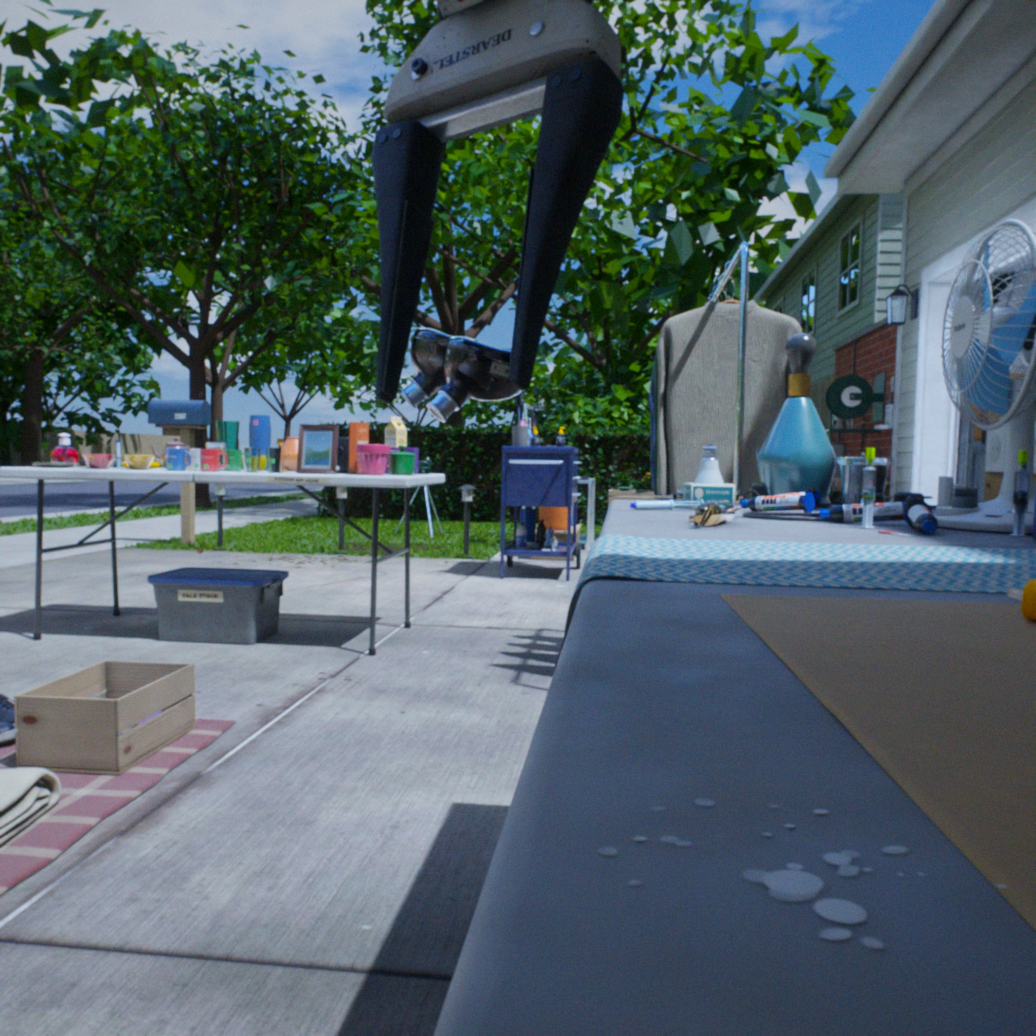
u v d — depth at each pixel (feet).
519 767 7.854
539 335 1.056
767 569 2.231
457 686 10.588
